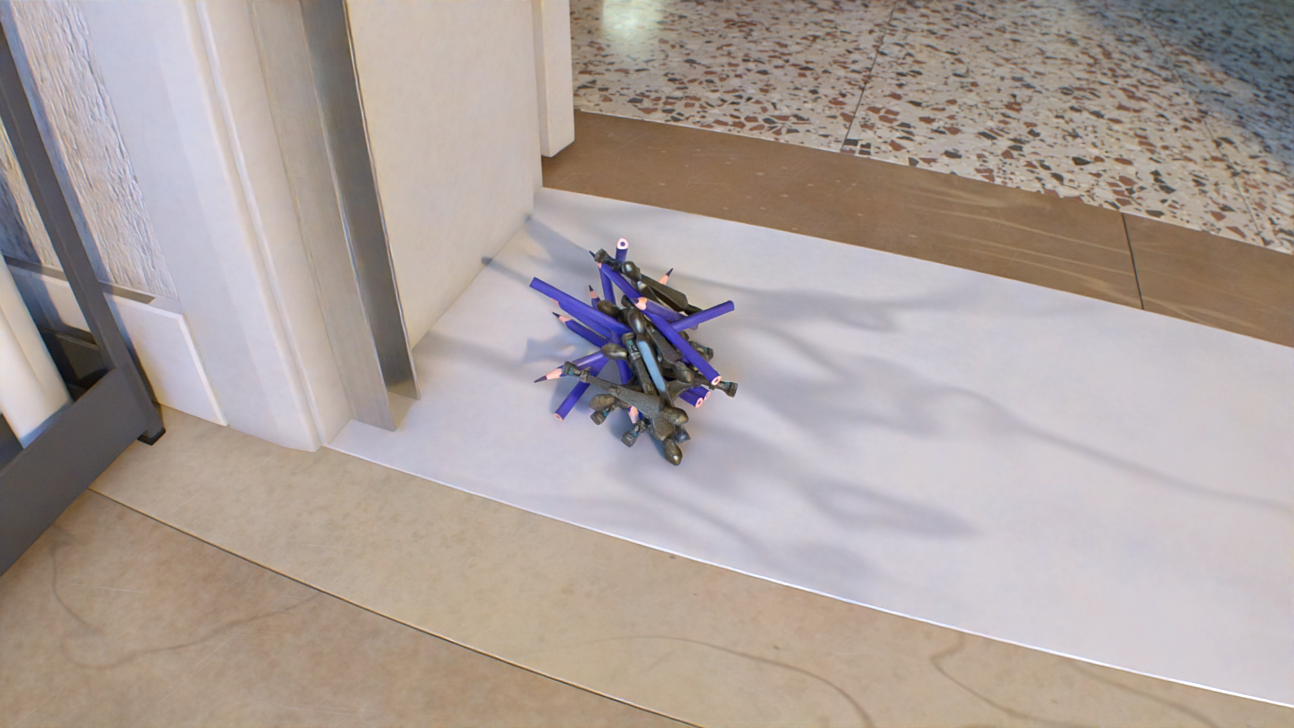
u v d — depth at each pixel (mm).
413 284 522
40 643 365
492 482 453
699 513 436
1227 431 476
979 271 610
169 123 344
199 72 324
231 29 327
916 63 949
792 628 383
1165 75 976
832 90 874
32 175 355
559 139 729
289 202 393
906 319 563
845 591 398
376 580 403
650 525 431
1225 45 1113
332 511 436
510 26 556
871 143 774
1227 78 991
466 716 349
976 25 1082
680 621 387
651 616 389
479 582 403
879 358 531
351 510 437
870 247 632
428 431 483
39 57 362
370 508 438
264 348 422
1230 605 379
